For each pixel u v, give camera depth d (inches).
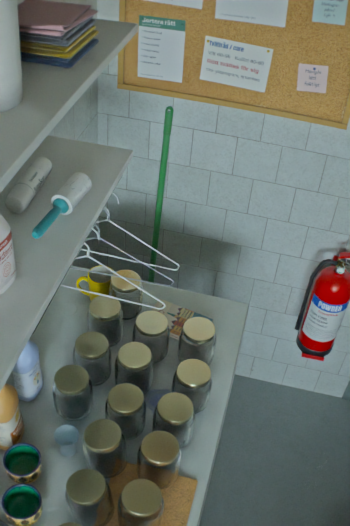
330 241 85.76
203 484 55.00
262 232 87.79
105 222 93.97
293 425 101.97
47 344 66.59
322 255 87.72
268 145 78.44
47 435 57.87
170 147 82.38
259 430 100.89
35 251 48.38
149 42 72.49
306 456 97.38
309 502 90.98
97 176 56.93
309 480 93.98
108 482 54.54
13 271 44.90
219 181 83.99
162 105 78.48
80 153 59.85
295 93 72.21
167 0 68.45
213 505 89.99
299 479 94.06
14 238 49.43
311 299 87.19
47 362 64.70
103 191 55.15
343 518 88.99
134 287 66.62
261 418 102.77
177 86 75.57
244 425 101.51
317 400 106.23
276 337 101.02
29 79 42.08
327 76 69.71
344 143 75.40
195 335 61.91
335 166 77.87
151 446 51.64
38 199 53.66
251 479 93.74
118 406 54.77
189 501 53.42
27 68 43.52
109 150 60.57
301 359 103.00
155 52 73.18
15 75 37.45
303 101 72.61
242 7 66.85
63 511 51.97
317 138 75.96
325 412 104.32
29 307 43.73
